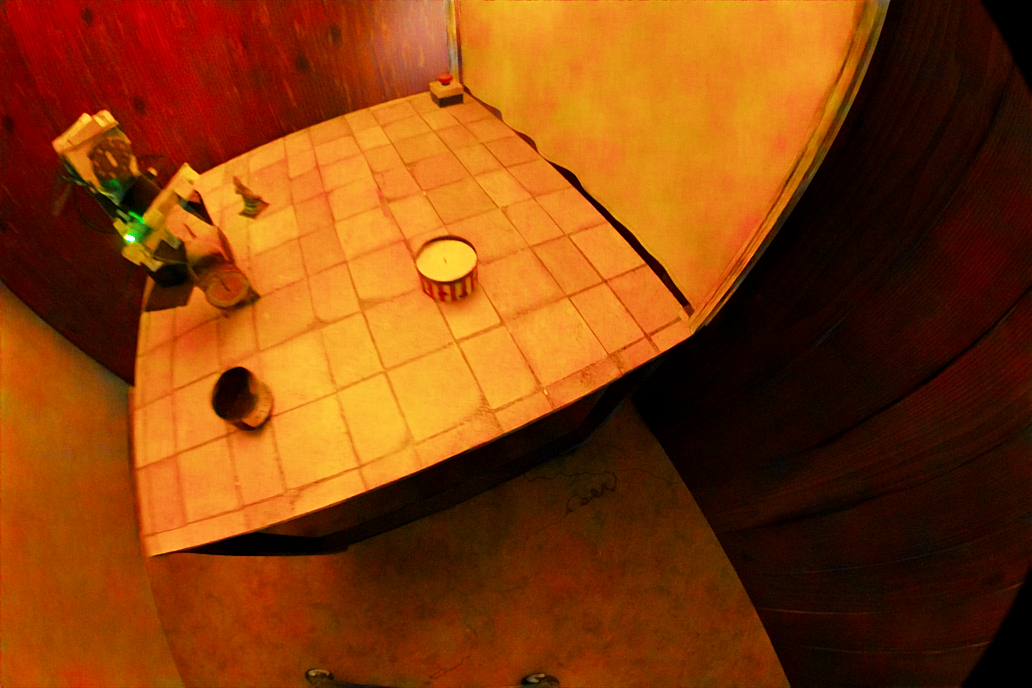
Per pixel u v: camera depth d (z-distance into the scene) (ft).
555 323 1.725
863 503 1.406
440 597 3.205
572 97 1.915
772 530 2.374
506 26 2.023
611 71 1.506
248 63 2.368
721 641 2.573
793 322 1.827
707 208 1.414
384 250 2.012
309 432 1.492
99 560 2.400
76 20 1.041
